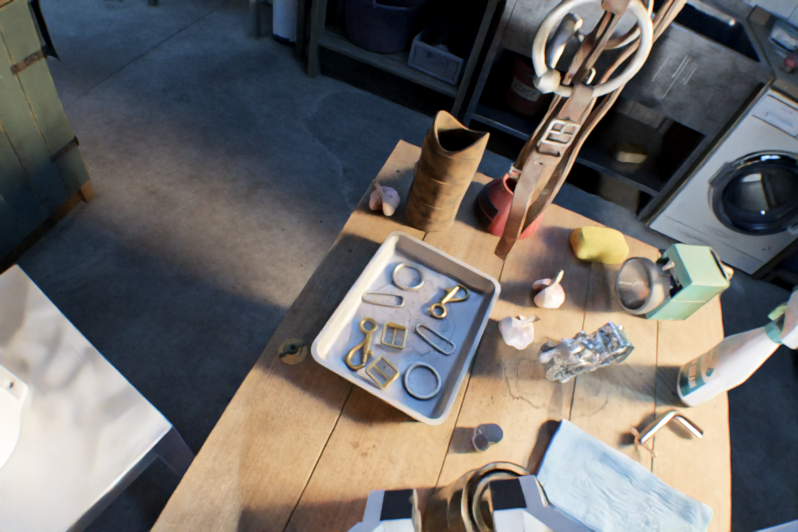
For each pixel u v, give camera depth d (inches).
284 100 89.22
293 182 76.65
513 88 86.32
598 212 87.99
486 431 24.81
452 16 97.02
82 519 20.08
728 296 81.72
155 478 46.92
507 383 27.45
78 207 65.13
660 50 65.35
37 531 18.82
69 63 84.20
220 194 72.01
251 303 61.85
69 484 20.43
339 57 102.32
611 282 34.15
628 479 24.76
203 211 69.37
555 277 30.31
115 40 91.23
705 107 68.50
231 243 66.95
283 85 92.07
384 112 93.24
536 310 31.17
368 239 31.93
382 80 100.08
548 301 30.31
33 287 25.92
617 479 24.71
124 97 81.16
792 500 59.07
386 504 5.33
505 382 27.46
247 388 24.20
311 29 87.10
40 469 20.46
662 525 23.52
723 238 82.82
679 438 27.37
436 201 30.96
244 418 23.25
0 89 44.22
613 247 34.19
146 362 54.17
